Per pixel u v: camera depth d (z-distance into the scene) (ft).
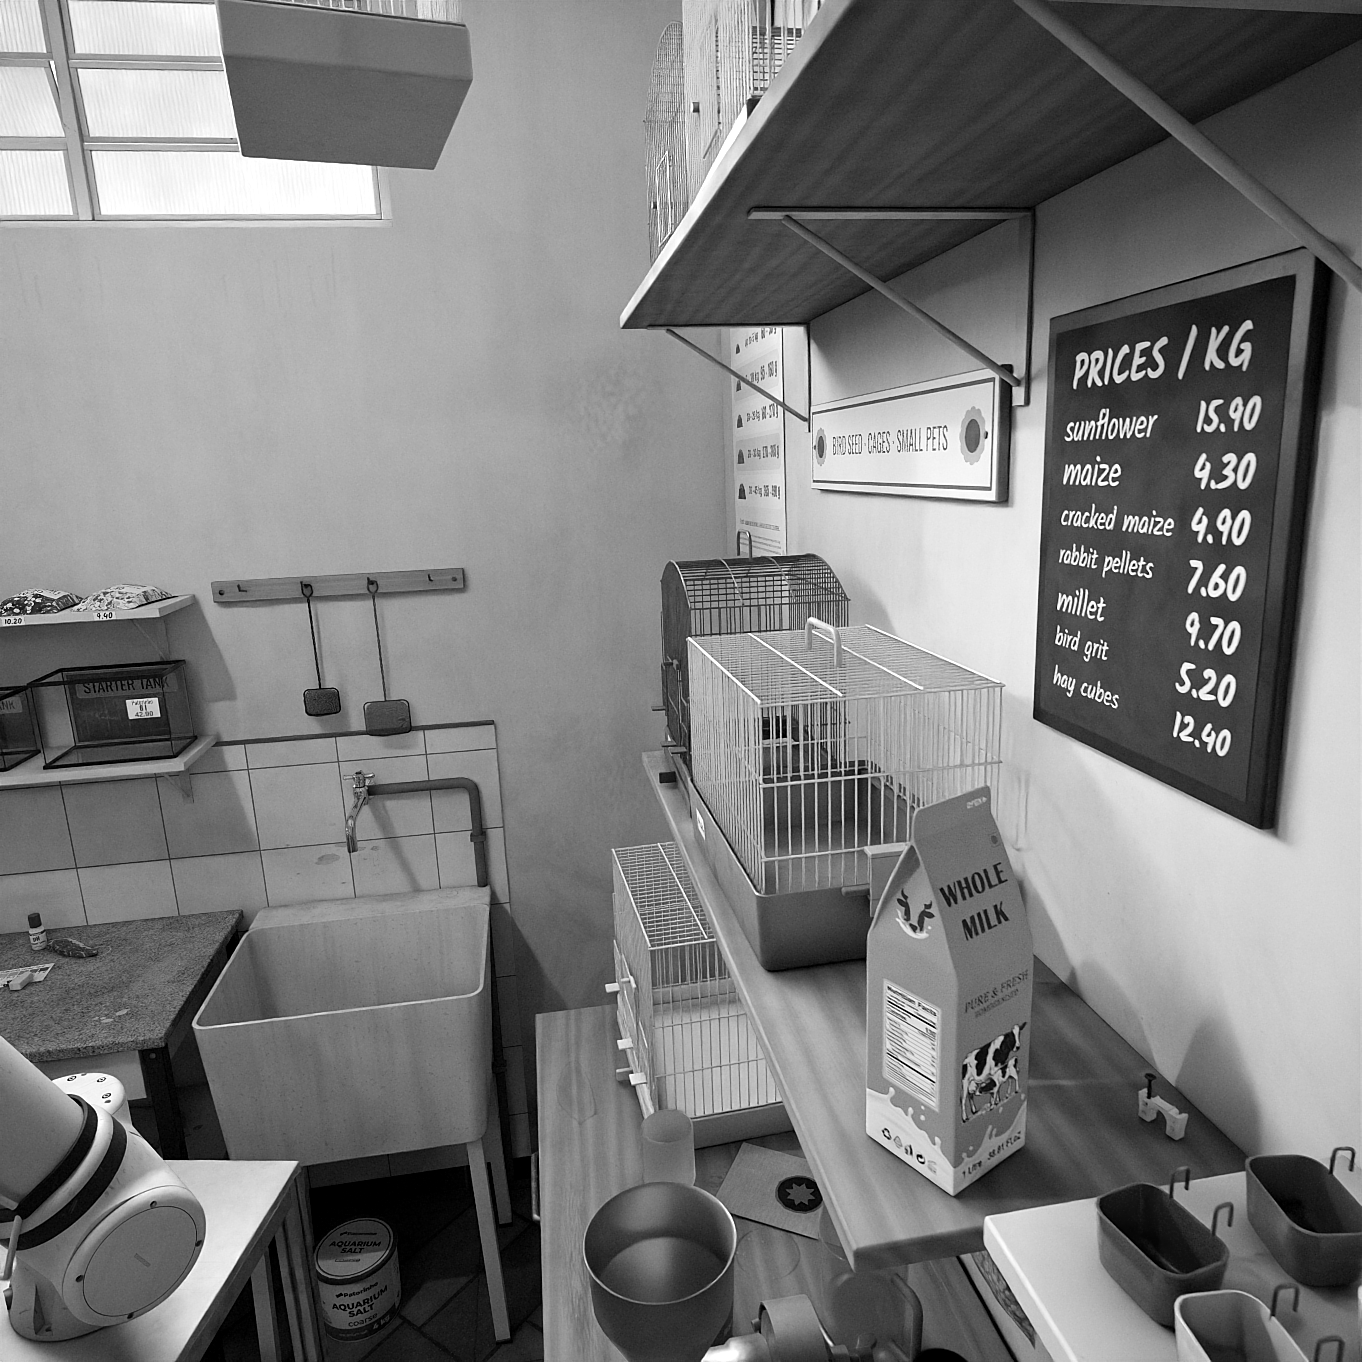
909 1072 2.136
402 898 7.437
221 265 6.446
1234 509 2.034
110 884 7.176
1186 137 1.499
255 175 6.560
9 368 6.365
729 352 6.852
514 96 6.524
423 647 7.212
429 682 7.276
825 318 4.709
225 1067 5.861
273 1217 4.840
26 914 7.119
